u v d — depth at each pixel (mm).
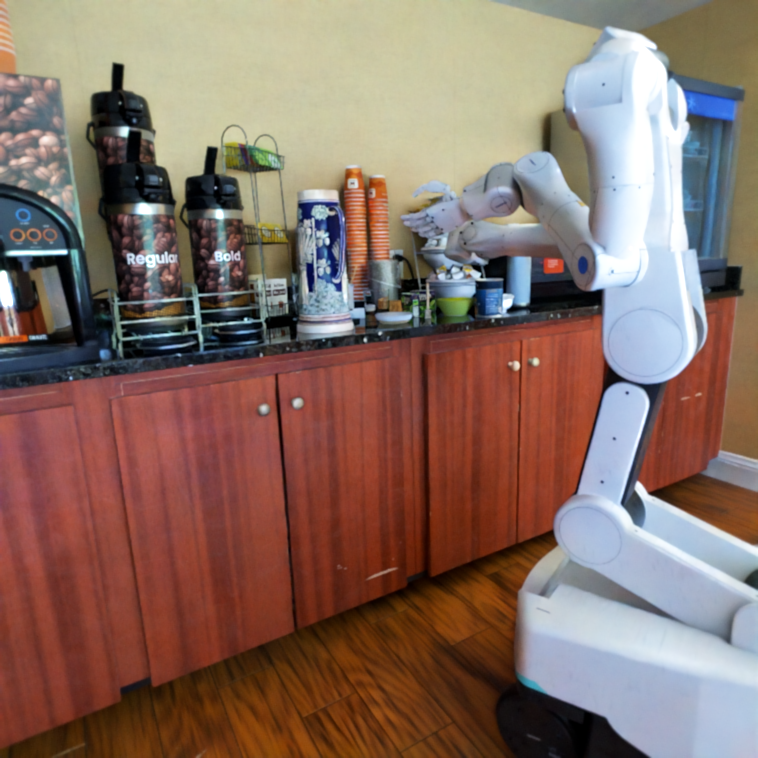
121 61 1596
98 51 1563
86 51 1549
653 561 1046
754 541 1987
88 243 1633
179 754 1210
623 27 2521
